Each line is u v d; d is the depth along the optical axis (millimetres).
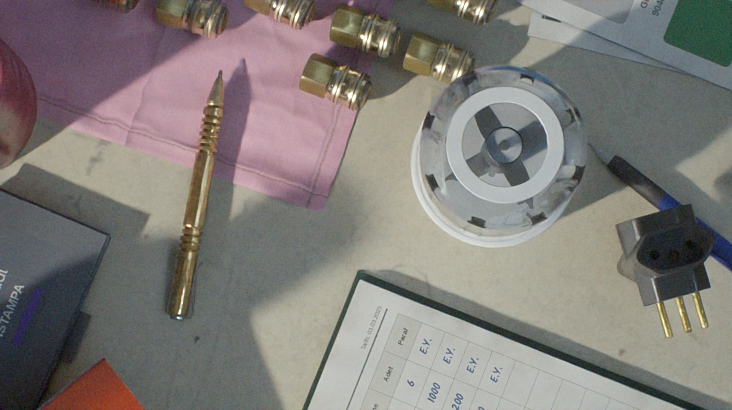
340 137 1039
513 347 1020
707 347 1029
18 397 1012
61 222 1021
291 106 1040
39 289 1017
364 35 1024
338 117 1040
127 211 1036
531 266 1033
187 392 1027
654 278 986
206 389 1027
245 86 1041
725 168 1039
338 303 1031
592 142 1040
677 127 1041
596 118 1041
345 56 1043
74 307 1016
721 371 1028
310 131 1039
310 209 1035
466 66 1022
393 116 1041
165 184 1037
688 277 986
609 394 1018
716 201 1037
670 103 1042
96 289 1032
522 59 1044
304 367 1028
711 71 1040
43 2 1046
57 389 1027
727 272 1033
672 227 959
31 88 1024
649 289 988
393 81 1043
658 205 1029
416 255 1034
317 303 1031
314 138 1039
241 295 1032
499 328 1028
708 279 993
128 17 1045
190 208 1025
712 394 1027
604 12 1043
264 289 1032
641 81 1043
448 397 1017
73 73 1042
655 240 971
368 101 1042
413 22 1046
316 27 1044
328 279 1033
